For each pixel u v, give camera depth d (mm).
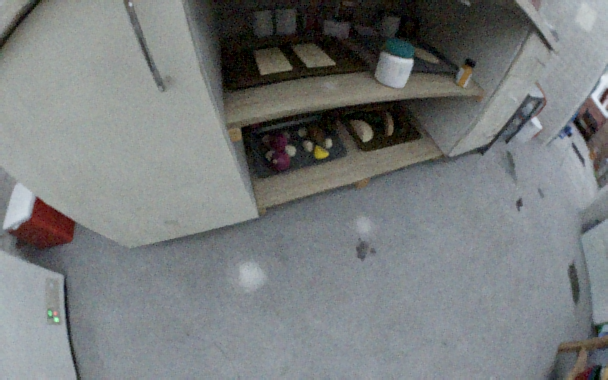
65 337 322
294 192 740
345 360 517
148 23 145
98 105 187
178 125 284
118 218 416
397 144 854
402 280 670
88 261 623
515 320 469
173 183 393
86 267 604
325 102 399
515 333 428
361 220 807
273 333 575
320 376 485
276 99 402
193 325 565
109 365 370
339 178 774
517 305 510
